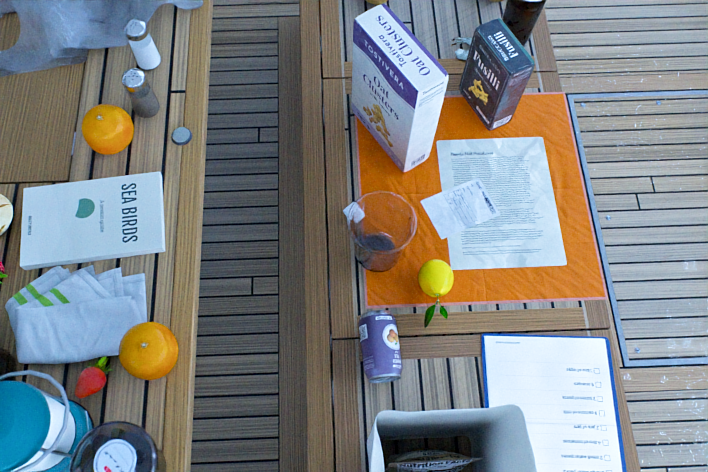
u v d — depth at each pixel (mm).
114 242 887
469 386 1122
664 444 1505
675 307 1634
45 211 905
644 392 1551
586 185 1770
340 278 1198
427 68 1054
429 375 1129
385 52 1066
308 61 1392
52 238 889
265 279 1664
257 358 1584
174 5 1068
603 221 1727
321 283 1195
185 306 866
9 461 650
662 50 1947
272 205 1746
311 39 1415
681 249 1695
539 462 1069
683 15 2000
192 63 1022
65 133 972
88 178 942
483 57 1207
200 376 1567
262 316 1625
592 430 1089
